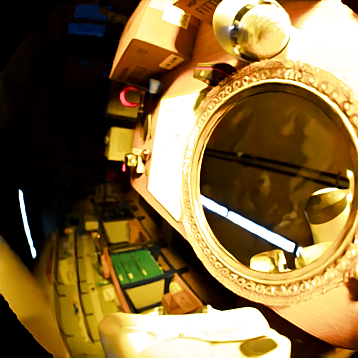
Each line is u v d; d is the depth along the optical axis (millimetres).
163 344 87
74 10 1279
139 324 148
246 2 106
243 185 200
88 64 3227
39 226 3698
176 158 386
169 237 2194
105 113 1424
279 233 162
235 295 1272
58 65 2925
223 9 123
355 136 96
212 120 236
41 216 3713
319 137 129
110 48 3189
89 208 4324
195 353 77
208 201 251
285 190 157
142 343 110
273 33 126
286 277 148
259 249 180
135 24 269
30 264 2518
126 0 1499
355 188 104
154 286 1635
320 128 127
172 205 406
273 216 168
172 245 2125
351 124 99
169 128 415
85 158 4295
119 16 1262
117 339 107
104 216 2603
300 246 143
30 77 2036
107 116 1480
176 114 391
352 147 103
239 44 148
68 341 808
